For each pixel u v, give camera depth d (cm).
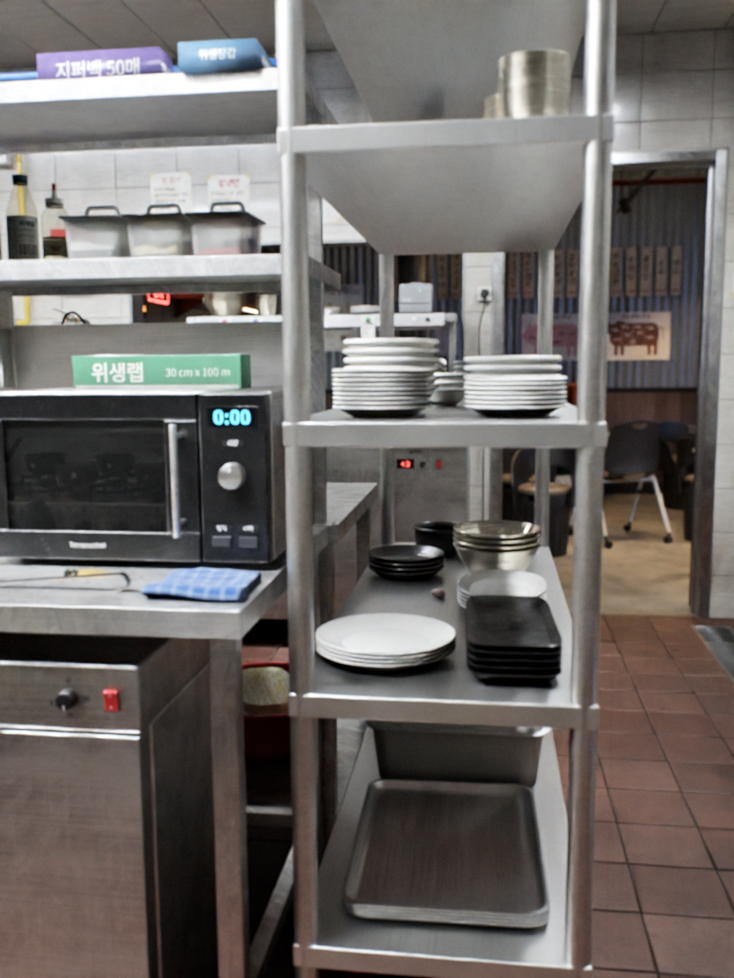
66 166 445.3
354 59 179.1
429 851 165.2
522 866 160.0
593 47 119.3
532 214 178.8
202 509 149.5
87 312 453.5
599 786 261.0
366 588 200.9
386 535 249.8
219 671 130.0
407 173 139.7
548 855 167.3
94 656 135.6
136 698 131.5
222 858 133.8
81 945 137.5
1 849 137.2
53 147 211.3
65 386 196.6
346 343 159.4
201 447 148.0
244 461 147.4
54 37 402.1
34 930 138.3
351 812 184.0
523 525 216.1
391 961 139.9
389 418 137.6
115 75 173.0
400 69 185.4
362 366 156.5
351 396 136.8
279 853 226.5
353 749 238.6
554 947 140.9
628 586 494.7
